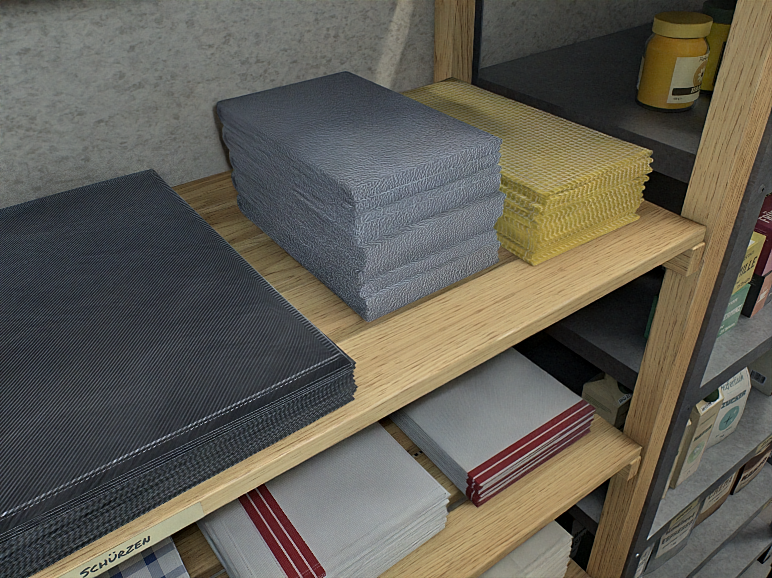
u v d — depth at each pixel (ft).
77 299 1.700
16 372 1.476
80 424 1.331
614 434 2.850
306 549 2.183
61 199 2.151
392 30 2.850
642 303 3.342
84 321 1.622
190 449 1.297
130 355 1.513
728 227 2.211
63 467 1.240
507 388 2.892
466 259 1.919
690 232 2.138
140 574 2.172
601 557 3.328
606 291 1.957
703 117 2.601
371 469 2.455
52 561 1.226
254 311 1.633
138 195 2.176
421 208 1.720
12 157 2.197
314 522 2.271
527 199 1.936
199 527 2.485
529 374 2.961
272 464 1.420
